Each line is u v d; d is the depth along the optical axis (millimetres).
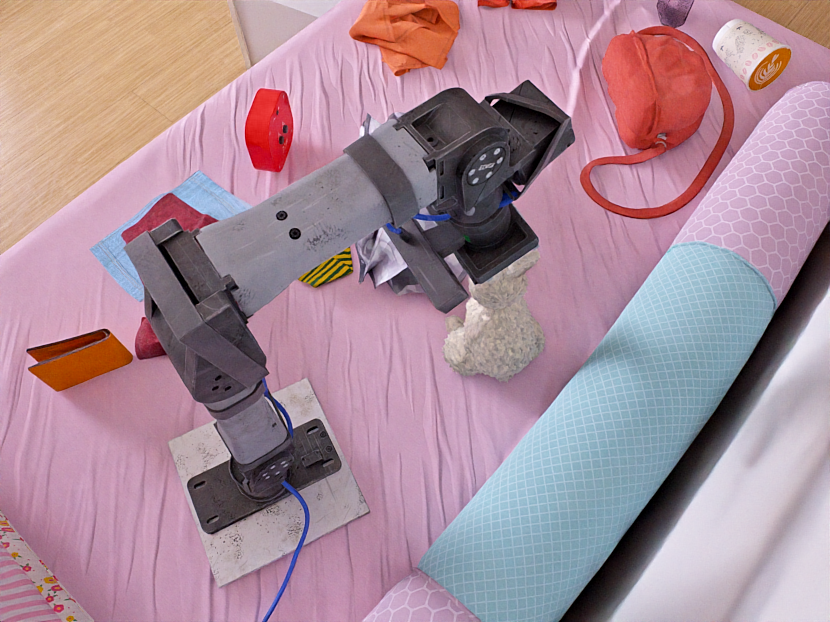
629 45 1078
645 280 974
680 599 501
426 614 650
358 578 788
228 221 457
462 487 837
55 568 796
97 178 1782
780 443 550
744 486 560
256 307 469
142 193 1059
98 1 2123
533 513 690
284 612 771
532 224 1021
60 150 1830
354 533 813
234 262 439
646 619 547
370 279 981
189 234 452
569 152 1087
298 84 1165
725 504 575
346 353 925
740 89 1150
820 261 1057
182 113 1888
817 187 882
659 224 1019
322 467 833
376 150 474
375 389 900
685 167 1071
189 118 1138
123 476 849
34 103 1915
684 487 797
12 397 898
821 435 468
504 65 1184
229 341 456
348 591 782
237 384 511
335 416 884
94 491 839
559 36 1217
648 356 768
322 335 938
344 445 865
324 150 1094
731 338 786
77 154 1822
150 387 905
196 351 438
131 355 920
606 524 699
